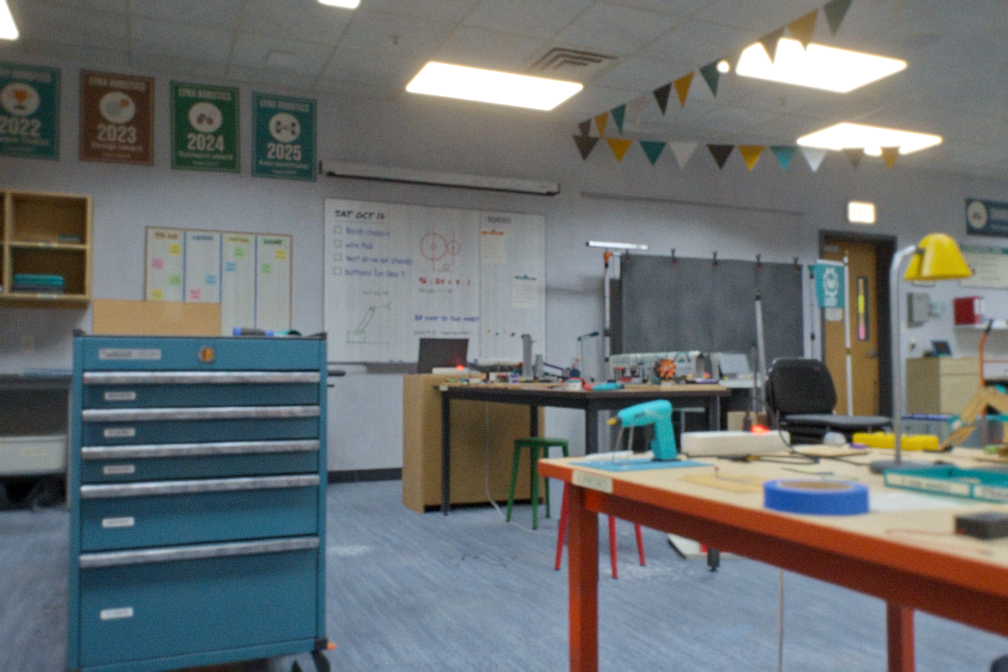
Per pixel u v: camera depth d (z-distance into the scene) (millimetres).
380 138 6323
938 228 8626
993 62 5624
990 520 746
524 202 6777
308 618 2076
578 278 6945
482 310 6582
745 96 6296
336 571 3401
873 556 773
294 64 5623
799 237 7894
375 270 6254
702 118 6848
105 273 5545
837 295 7149
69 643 1868
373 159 6295
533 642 2500
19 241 5167
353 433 6155
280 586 2053
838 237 8176
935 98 6363
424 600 2964
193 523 1980
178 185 5746
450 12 4818
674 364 3394
